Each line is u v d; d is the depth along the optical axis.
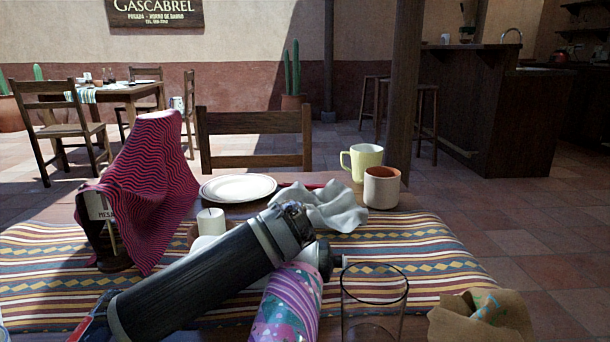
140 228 0.633
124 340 0.350
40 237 0.645
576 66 3.870
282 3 4.793
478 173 3.053
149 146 0.732
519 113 2.777
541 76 2.682
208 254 0.382
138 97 3.258
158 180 0.699
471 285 0.497
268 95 5.224
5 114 4.565
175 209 0.745
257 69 5.080
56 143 3.150
